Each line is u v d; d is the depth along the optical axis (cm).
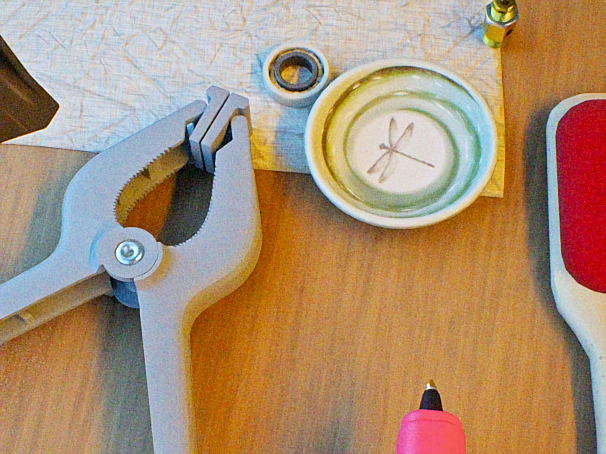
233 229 66.5
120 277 65.3
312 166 68.5
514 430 65.2
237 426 66.0
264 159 71.5
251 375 67.0
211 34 74.7
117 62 74.3
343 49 73.8
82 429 66.4
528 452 64.7
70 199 68.1
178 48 74.4
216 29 74.8
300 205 70.4
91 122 72.9
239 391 66.7
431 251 69.0
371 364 66.8
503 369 66.4
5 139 57.3
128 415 66.5
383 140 70.5
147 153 68.9
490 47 73.2
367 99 71.2
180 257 66.0
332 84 70.3
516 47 73.3
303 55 72.6
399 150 70.3
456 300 67.9
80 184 68.4
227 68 73.8
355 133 70.8
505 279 68.2
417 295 68.1
